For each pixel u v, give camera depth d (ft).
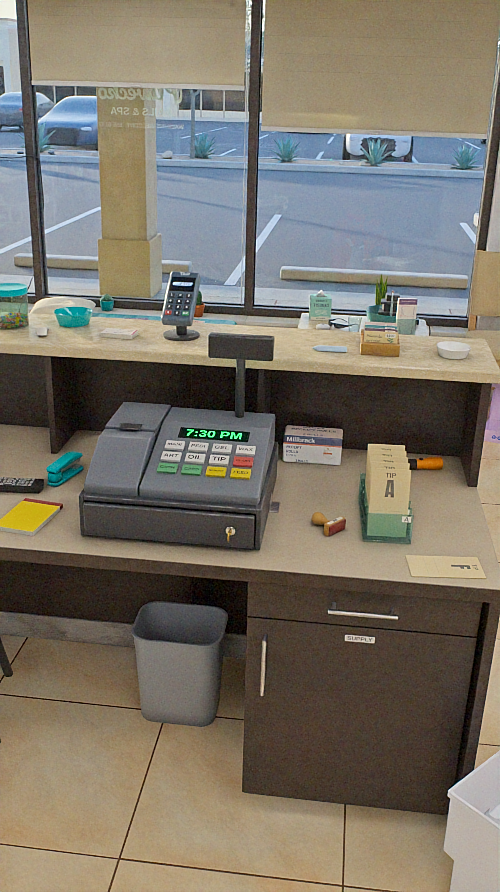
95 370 8.112
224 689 8.666
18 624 9.334
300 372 7.875
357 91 15.461
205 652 7.749
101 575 8.981
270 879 6.582
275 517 6.758
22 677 8.752
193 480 6.293
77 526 6.533
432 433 7.944
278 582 6.041
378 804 6.960
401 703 6.553
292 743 6.828
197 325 8.042
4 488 7.015
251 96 15.770
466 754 6.502
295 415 8.040
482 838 6.021
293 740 6.815
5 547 6.212
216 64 15.574
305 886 6.531
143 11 15.391
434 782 6.805
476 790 6.442
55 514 6.697
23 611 9.280
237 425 6.859
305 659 6.506
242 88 15.651
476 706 6.324
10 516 6.579
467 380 6.975
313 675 6.553
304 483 7.357
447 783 6.793
